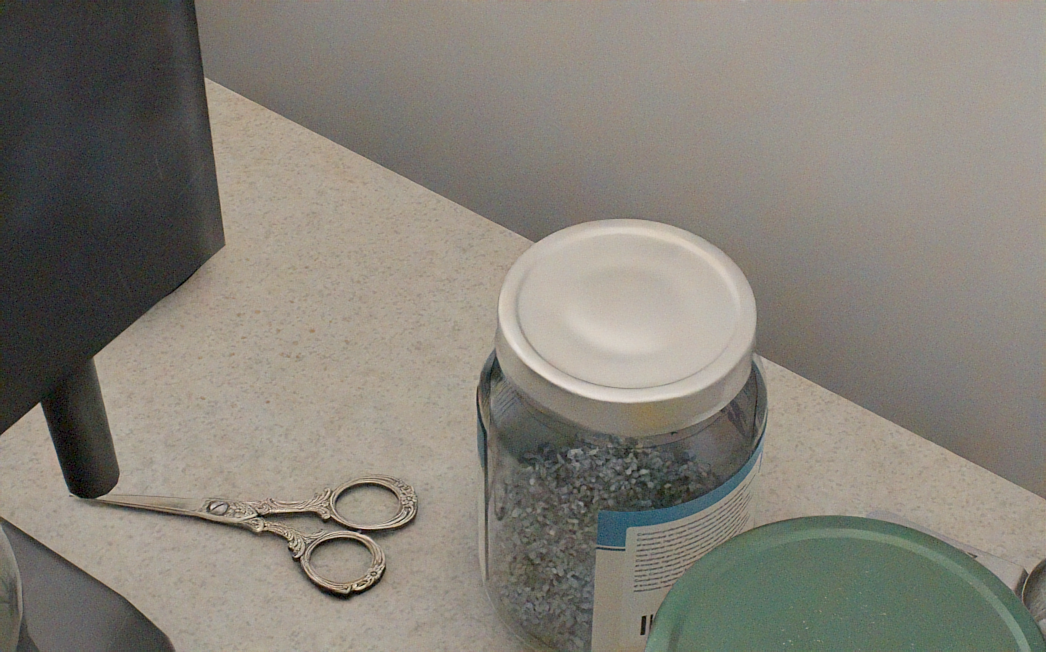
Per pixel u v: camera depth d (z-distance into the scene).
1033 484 0.787
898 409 0.808
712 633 0.518
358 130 0.914
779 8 0.725
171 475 0.716
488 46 0.830
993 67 0.684
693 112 0.781
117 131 0.431
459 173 0.889
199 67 0.445
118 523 0.702
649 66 0.781
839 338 0.805
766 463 0.720
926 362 0.784
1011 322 0.745
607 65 0.795
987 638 0.517
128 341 0.760
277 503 0.703
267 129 0.840
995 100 0.691
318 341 0.760
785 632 0.518
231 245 0.794
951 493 0.711
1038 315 0.736
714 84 0.766
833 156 0.751
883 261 0.767
